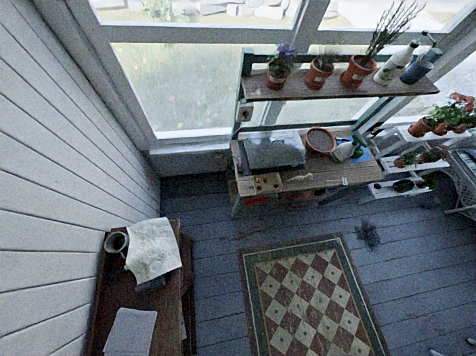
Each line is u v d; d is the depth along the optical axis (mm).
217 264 1585
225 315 1428
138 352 660
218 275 1548
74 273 624
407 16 602
